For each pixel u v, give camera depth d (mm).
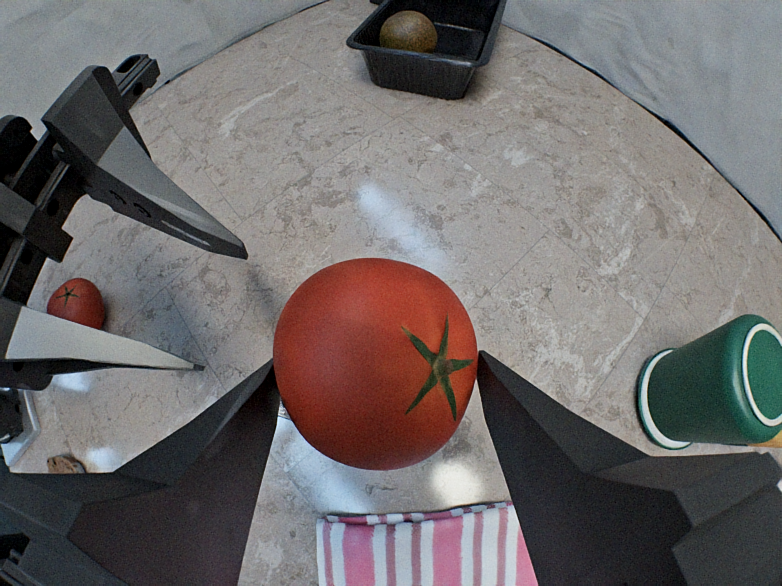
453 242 306
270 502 227
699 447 221
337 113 379
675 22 261
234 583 63
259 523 220
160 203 85
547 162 342
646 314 273
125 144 83
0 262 72
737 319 158
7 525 405
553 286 287
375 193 329
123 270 309
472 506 218
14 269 72
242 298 292
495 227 311
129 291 299
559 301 281
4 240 71
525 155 346
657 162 346
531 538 69
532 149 349
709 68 272
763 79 213
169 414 253
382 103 383
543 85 398
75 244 328
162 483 50
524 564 193
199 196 340
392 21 337
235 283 298
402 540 196
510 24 463
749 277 282
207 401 257
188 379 265
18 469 219
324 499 228
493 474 231
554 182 331
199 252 312
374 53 338
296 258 305
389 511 224
